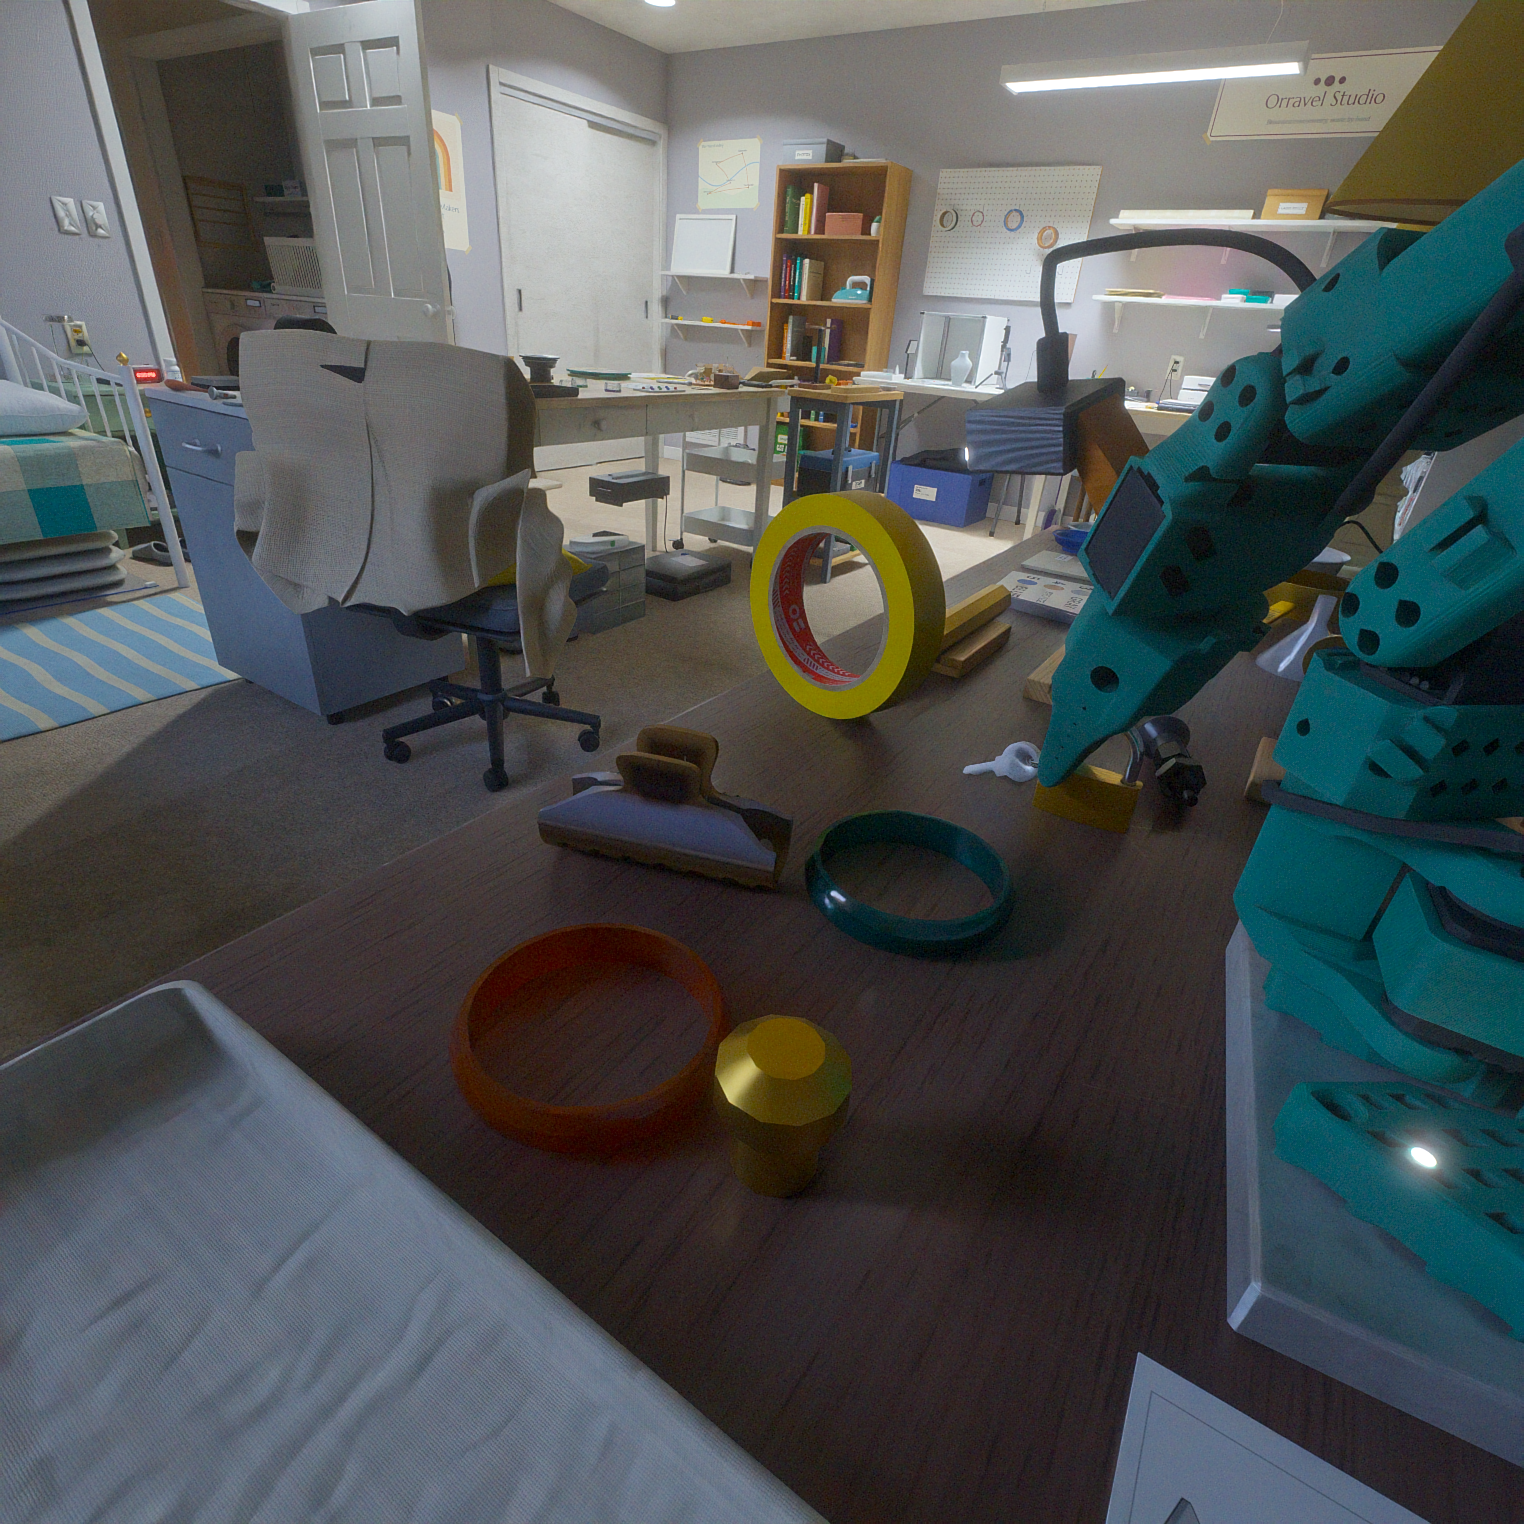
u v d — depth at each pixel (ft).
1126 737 1.093
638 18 15.213
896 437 16.842
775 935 0.905
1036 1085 0.747
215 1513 0.441
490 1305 0.537
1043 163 14.230
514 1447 0.475
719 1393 0.517
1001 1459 0.497
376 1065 0.718
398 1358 0.511
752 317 18.261
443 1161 0.643
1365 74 11.718
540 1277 0.510
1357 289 0.593
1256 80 12.365
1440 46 11.232
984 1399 0.524
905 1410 0.516
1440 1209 0.542
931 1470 0.489
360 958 0.831
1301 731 0.655
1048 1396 0.528
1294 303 0.662
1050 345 0.952
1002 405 0.976
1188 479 0.744
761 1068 0.587
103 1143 0.623
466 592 5.260
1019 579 2.283
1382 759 0.580
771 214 17.185
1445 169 2.839
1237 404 0.703
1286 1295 0.538
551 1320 0.495
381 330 12.940
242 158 16.402
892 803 1.173
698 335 19.173
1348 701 0.609
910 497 16.157
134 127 15.119
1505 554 0.481
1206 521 0.756
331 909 0.893
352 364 4.828
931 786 1.225
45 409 8.754
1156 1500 0.482
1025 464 0.973
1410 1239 0.561
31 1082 0.629
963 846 1.087
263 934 0.852
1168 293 13.921
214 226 16.376
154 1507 0.441
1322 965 0.692
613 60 16.161
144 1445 0.464
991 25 13.927
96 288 10.834
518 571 4.855
